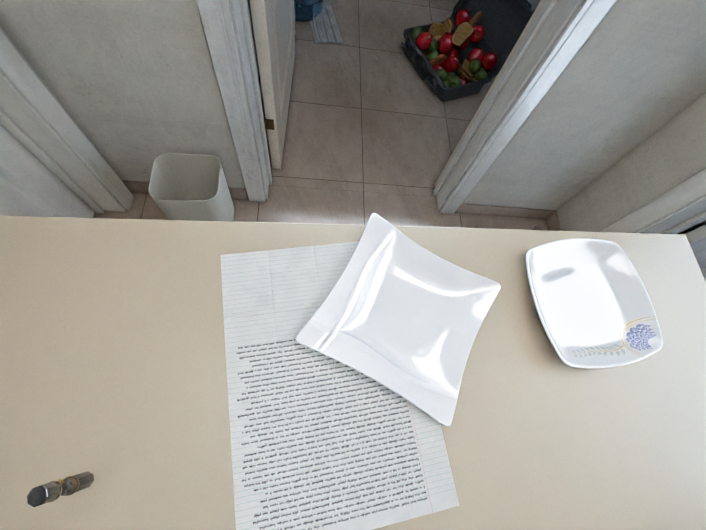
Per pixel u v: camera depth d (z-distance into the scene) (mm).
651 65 922
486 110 1155
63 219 530
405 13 2090
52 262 505
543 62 896
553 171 1346
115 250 525
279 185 1526
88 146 1107
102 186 1214
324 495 453
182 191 1357
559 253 625
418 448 492
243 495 439
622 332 601
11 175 966
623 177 1273
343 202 1545
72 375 457
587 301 612
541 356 571
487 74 1861
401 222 1555
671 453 546
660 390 582
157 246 538
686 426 566
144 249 533
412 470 480
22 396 440
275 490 447
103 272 511
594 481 512
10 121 922
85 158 1099
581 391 560
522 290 610
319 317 481
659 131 1144
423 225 1567
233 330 510
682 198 1052
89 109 1020
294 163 1578
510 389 543
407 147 1714
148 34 819
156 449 443
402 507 462
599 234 683
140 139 1139
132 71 908
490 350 561
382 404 506
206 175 1289
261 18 939
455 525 464
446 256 611
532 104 1021
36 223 521
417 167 1679
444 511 468
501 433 517
